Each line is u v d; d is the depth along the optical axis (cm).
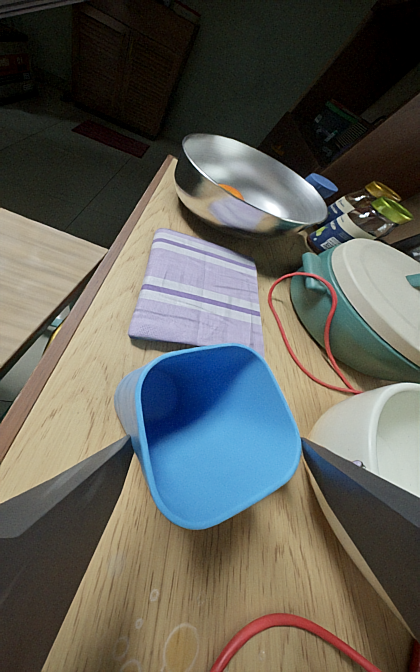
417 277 22.7
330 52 158.1
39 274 23.9
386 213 30.9
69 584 5.3
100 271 21.0
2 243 24.4
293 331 25.9
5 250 24.1
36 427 13.1
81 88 175.9
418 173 56.4
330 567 14.4
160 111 182.4
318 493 14.0
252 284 25.6
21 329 20.3
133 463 13.8
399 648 13.3
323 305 23.5
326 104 91.4
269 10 145.0
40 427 13.2
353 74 86.8
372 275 22.4
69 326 17.1
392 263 25.0
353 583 14.3
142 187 158.1
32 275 23.6
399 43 78.2
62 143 153.4
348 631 12.9
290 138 83.6
